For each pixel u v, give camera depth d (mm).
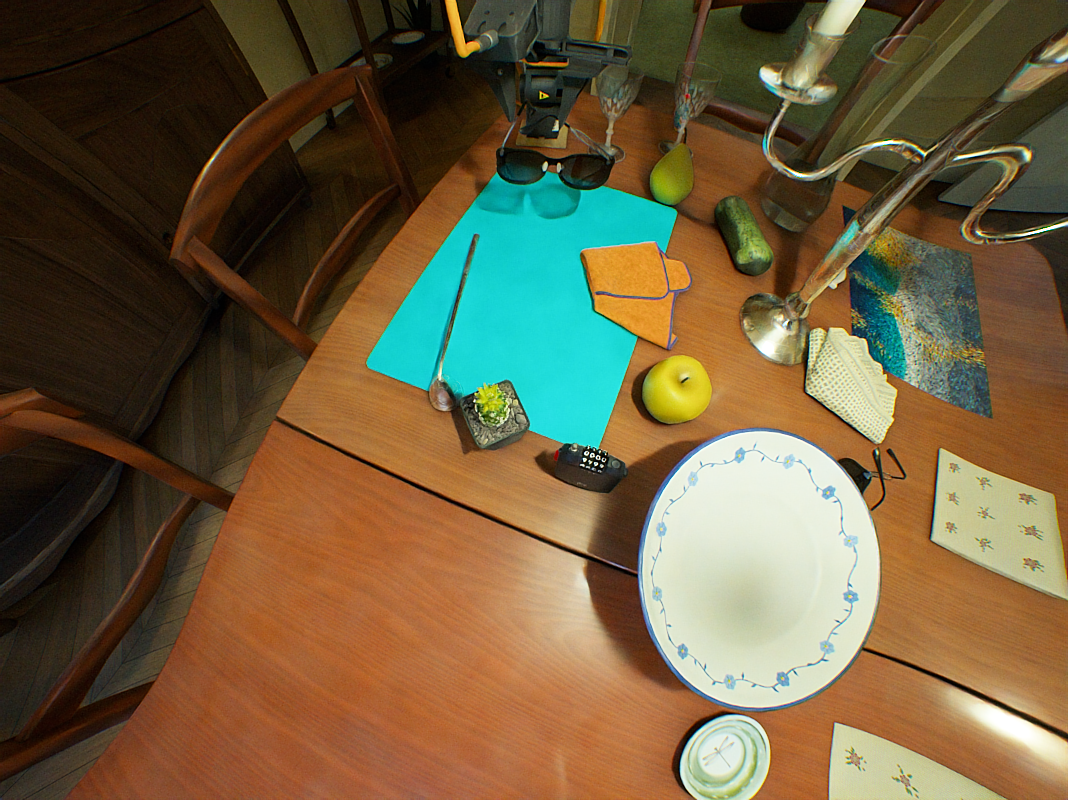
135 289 974
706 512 322
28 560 957
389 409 452
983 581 369
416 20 1821
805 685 244
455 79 2042
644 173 592
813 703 333
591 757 328
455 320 488
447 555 398
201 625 363
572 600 383
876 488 413
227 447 1226
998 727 324
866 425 423
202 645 355
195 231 369
